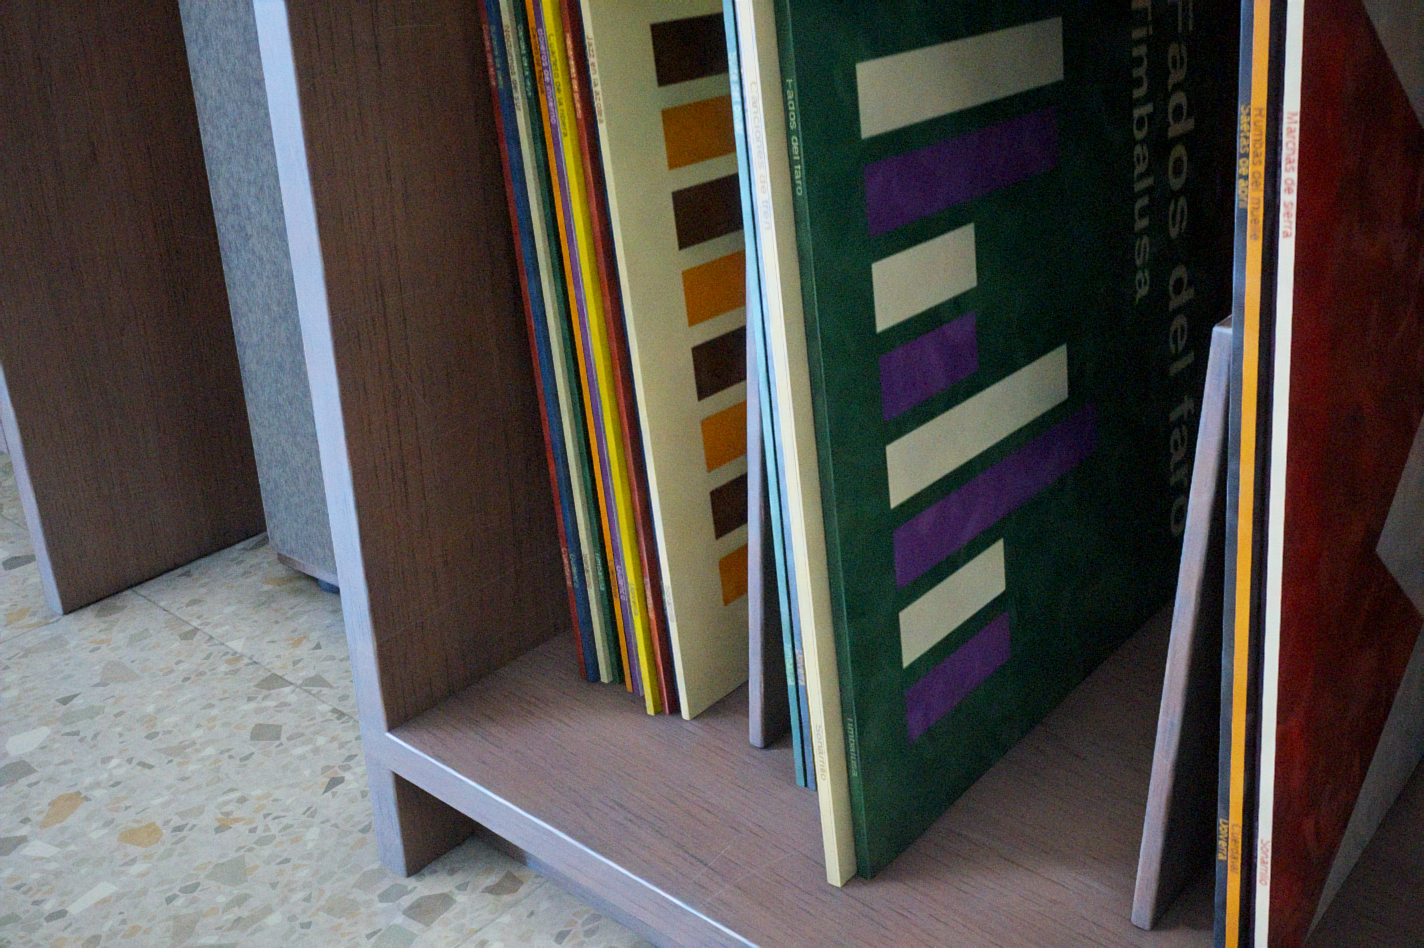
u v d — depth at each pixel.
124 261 0.830
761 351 0.503
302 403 0.791
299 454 0.811
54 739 0.743
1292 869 0.458
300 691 0.781
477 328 0.586
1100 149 0.572
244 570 0.909
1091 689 0.627
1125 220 0.599
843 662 0.487
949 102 0.483
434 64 0.534
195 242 0.862
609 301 0.550
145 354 0.856
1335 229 0.394
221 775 0.713
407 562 0.590
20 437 0.810
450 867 0.647
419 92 0.532
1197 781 0.485
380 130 0.523
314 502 0.819
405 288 0.551
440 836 0.650
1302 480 0.405
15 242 0.778
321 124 0.503
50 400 0.817
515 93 0.547
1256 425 0.395
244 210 0.760
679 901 0.509
